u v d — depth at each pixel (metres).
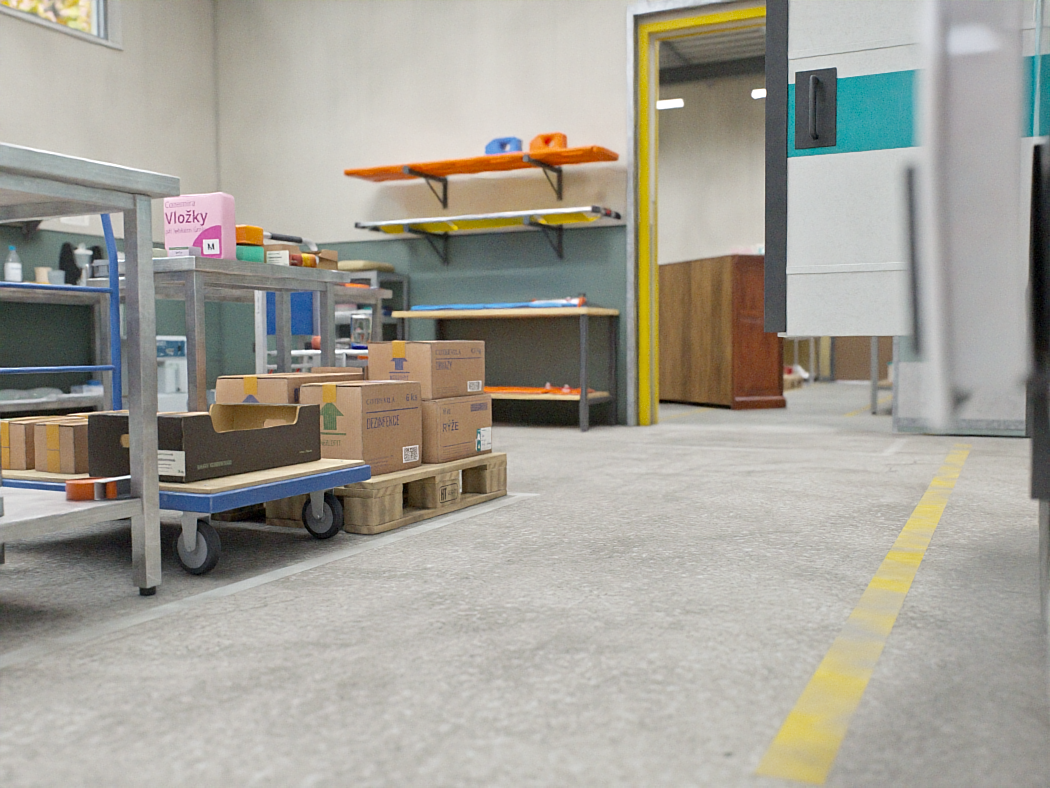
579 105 6.389
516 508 3.181
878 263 2.711
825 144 2.753
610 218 6.277
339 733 1.345
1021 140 0.650
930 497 3.343
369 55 7.050
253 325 7.615
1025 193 2.554
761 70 12.078
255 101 7.503
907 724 1.363
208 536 2.249
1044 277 0.752
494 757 1.263
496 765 1.239
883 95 2.687
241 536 2.744
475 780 1.197
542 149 6.200
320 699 1.475
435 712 1.420
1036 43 2.140
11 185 1.798
